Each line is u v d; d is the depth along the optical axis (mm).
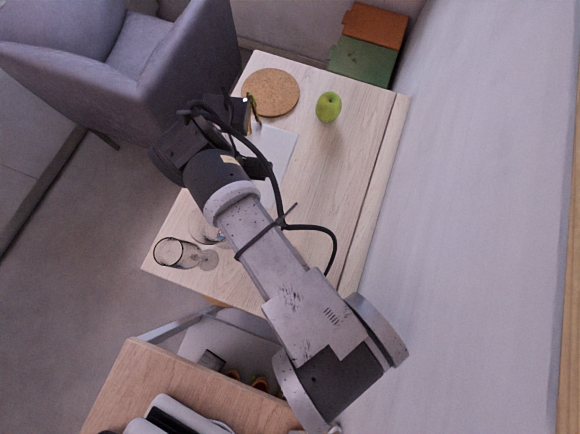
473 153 326
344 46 1146
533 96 257
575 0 248
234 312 1127
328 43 1498
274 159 686
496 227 243
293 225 239
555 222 188
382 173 679
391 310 393
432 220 368
